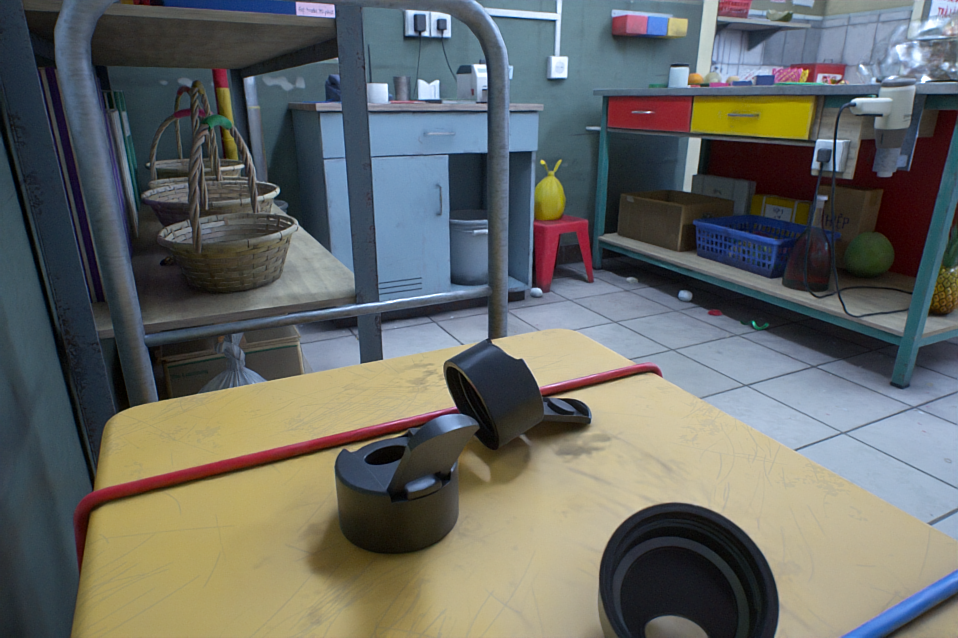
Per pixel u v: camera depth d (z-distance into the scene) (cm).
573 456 41.2
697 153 325.2
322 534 33.6
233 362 102.0
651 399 49.1
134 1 130.5
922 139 220.1
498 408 38.0
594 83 283.3
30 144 67.2
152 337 59.3
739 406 164.7
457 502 34.5
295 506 35.9
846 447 145.5
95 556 32.0
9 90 65.0
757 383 178.3
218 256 86.4
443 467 31.6
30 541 52.9
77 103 50.8
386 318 226.6
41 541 55.9
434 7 62.1
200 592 29.6
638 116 251.1
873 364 191.7
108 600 29.1
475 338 210.7
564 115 281.2
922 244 225.4
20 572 49.1
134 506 35.9
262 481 38.3
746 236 226.4
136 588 29.9
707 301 251.2
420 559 31.9
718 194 290.2
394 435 43.6
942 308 183.6
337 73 231.1
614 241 280.9
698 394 171.4
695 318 231.8
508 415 38.4
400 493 31.6
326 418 45.9
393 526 31.5
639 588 27.0
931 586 29.3
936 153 216.8
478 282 246.2
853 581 30.6
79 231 82.9
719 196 289.9
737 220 260.5
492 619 28.2
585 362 56.0
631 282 274.9
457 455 31.1
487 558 32.0
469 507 35.9
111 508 35.7
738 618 25.6
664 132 244.1
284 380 52.0
